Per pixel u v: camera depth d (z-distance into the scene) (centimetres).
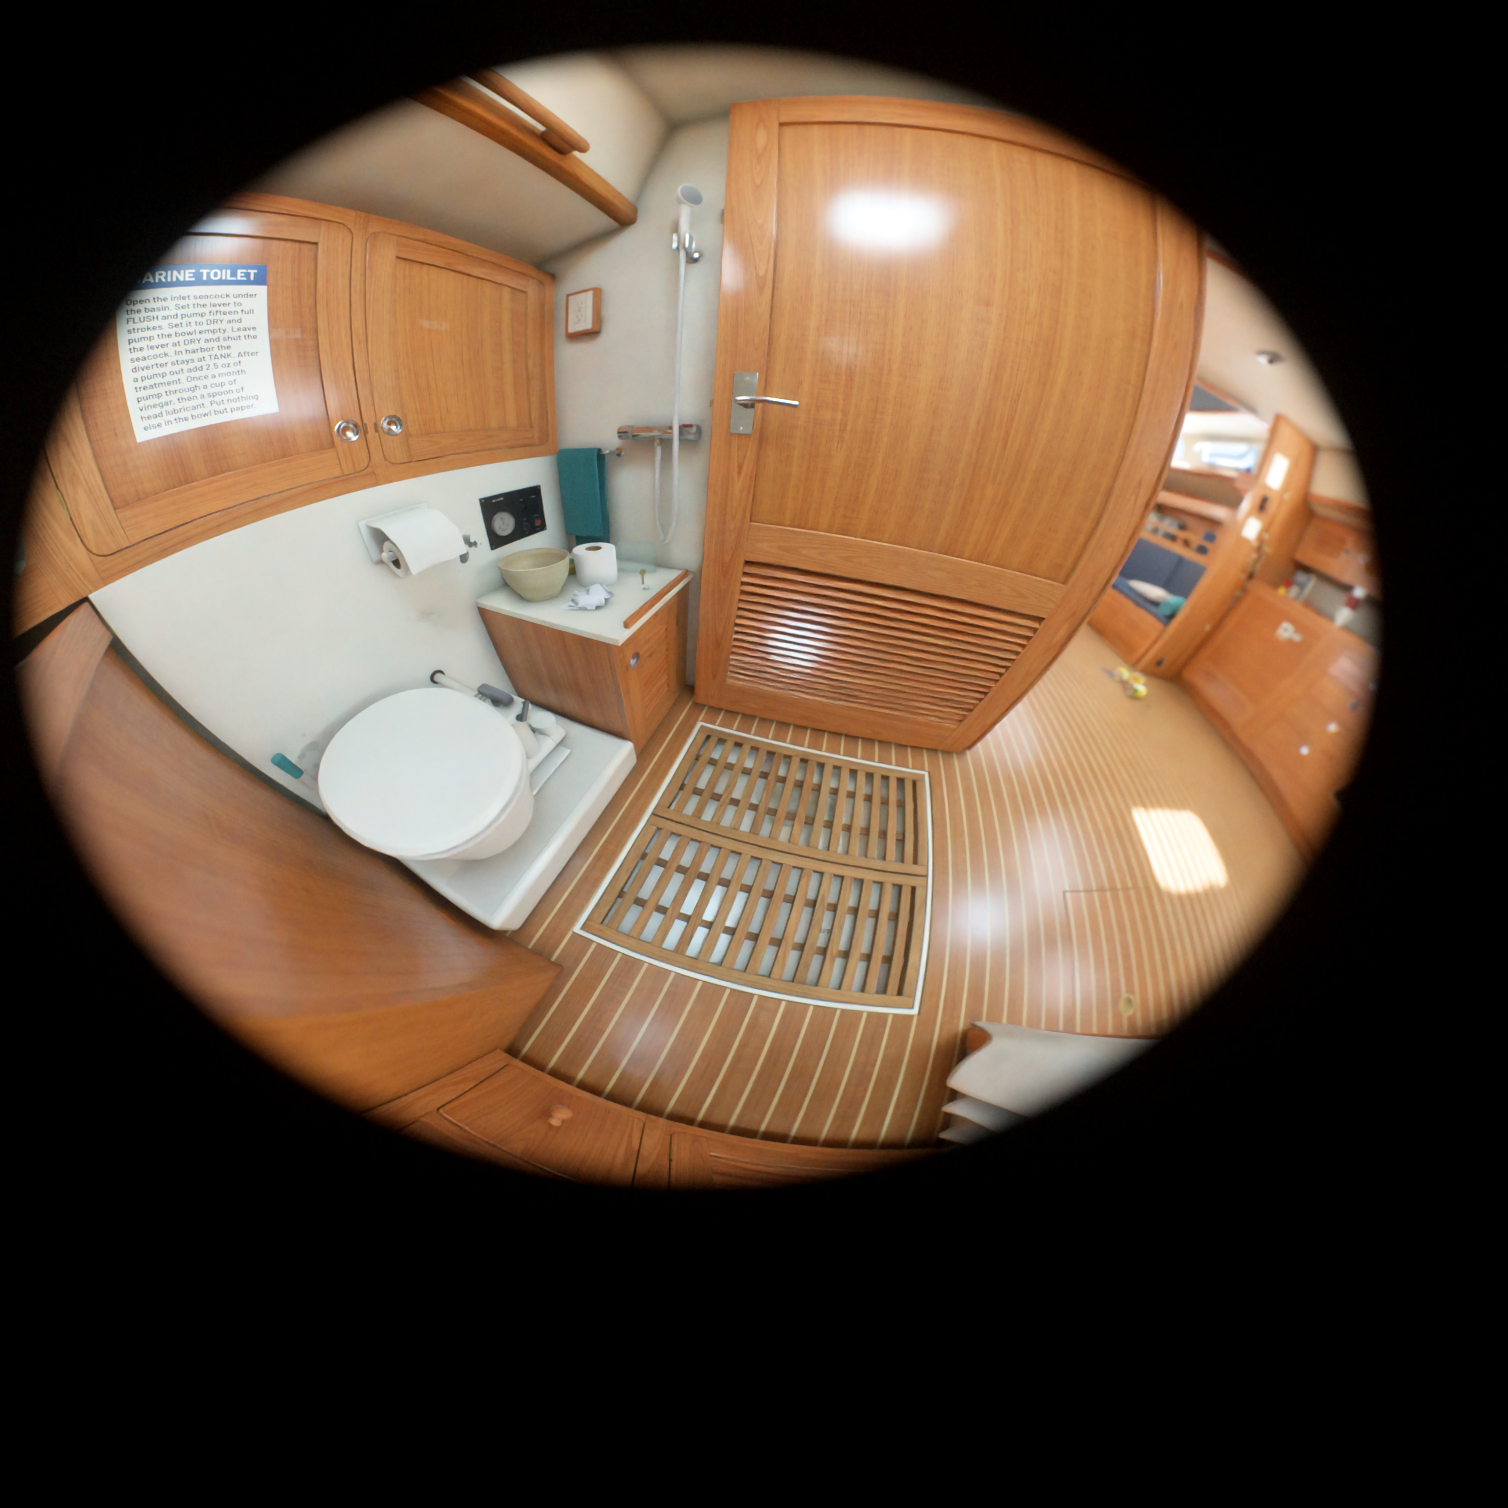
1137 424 28.3
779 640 86.6
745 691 100.0
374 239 17.0
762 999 34.3
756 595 80.8
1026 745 88.7
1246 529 52.8
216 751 21.8
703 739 98.3
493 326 47.3
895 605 69.6
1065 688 114.3
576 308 54.0
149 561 13.4
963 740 85.1
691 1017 31.0
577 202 28.7
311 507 33.9
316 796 38.3
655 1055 23.2
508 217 28.4
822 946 46.1
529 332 55.2
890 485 56.0
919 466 51.9
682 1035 27.4
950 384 40.9
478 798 34.0
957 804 73.0
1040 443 40.2
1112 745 80.6
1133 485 34.6
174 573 16.9
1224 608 75.4
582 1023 28.0
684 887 58.0
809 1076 17.8
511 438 66.5
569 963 39.5
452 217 23.4
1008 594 57.9
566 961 39.8
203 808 11.7
